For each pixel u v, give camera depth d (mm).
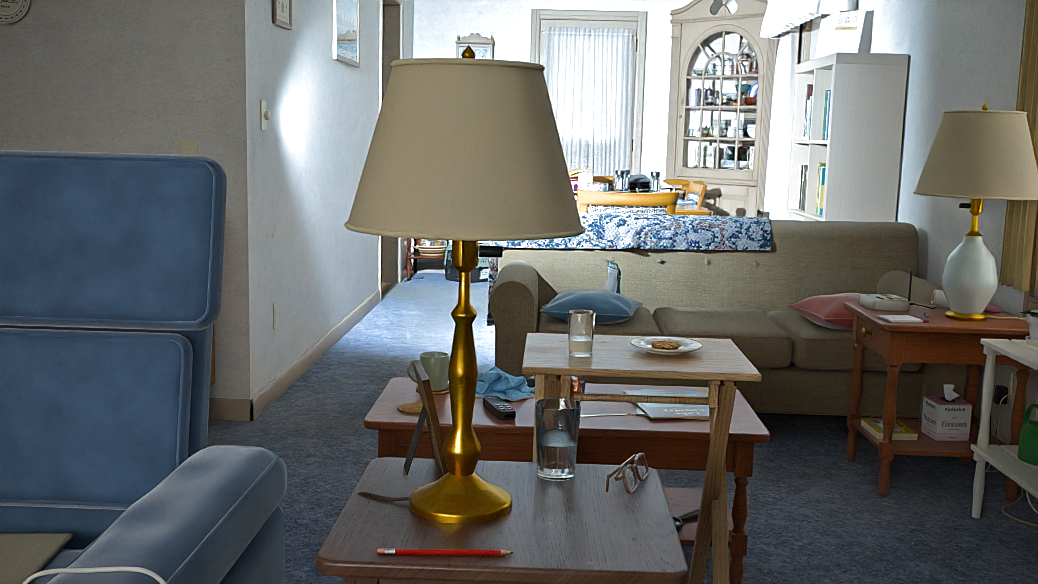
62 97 3876
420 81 1338
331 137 5347
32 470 1676
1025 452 3001
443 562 1314
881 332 3350
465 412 1484
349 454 3637
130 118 3879
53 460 1676
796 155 5521
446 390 2835
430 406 1593
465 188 1306
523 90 1354
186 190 1678
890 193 4795
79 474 1673
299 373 4755
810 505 3241
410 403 2688
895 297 3550
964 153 3187
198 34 3825
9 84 3875
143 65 3848
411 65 1353
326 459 3575
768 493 3342
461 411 1483
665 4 8125
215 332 3991
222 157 3889
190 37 3827
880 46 5158
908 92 4728
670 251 4440
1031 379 3443
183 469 1552
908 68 4738
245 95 3852
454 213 1301
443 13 8190
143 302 1663
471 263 1452
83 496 1677
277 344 4403
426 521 1452
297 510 3086
